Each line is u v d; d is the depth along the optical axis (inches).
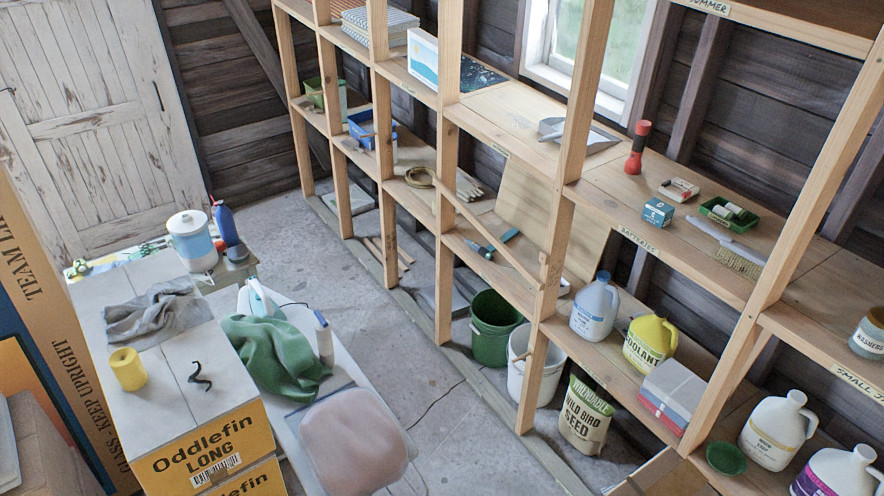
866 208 68.86
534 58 103.22
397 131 146.45
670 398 78.09
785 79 71.14
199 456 59.55
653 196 76.89
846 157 49.93
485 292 131.13
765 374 86.64
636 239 71.12
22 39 125.59
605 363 89.23
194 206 168.28
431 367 131.73
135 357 58.94
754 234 70.63
